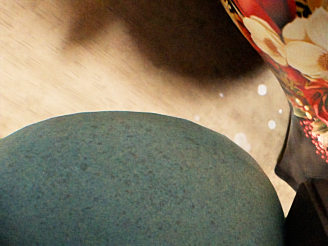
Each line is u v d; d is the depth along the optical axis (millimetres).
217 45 210
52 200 89
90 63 176
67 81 173
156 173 97
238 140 239
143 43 187
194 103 213
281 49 163
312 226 119
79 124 98
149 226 94
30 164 90
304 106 195
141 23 184
